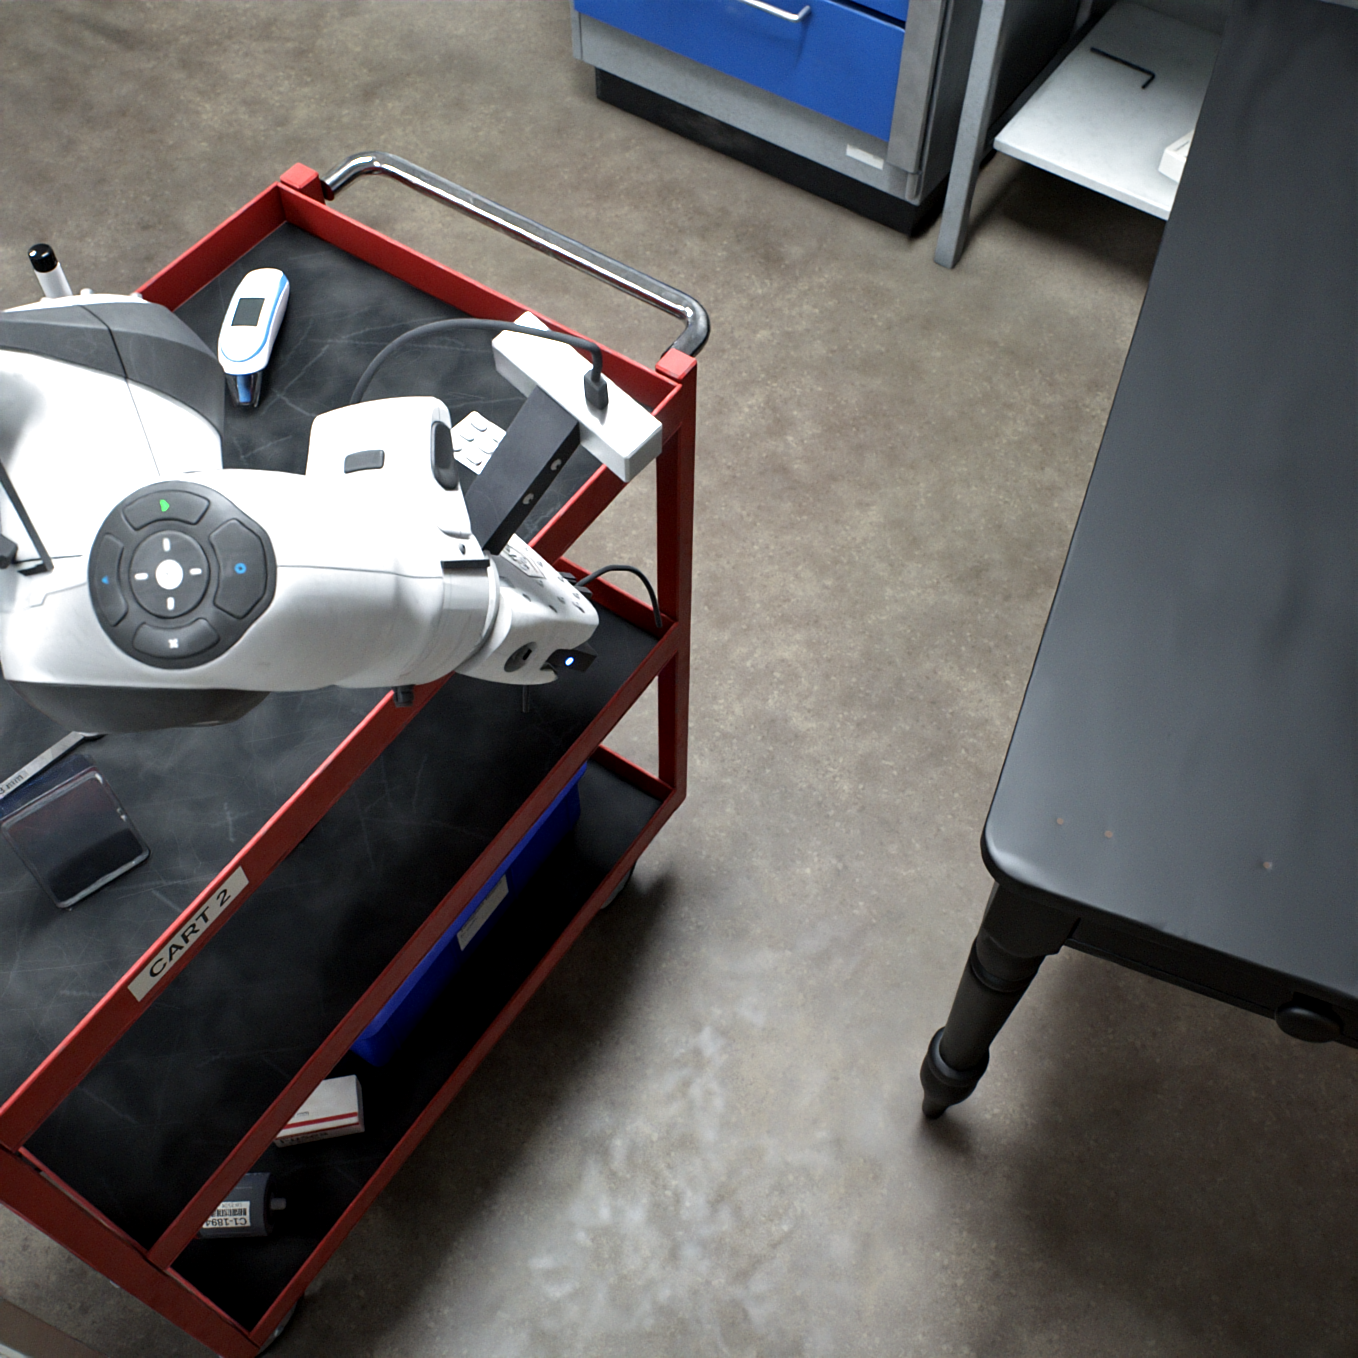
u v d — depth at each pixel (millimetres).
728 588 2147
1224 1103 1738
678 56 2534
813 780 1973
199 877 984
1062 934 1220
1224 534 1263
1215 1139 1715
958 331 2443
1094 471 1301
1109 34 2533
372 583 587
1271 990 1169
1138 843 1100
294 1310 1584
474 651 714
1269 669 1187
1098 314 2469
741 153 2659
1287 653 1196
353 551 577
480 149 2690
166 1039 1253
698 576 2159
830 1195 1677
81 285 2485
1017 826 1107
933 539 2201
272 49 2852
